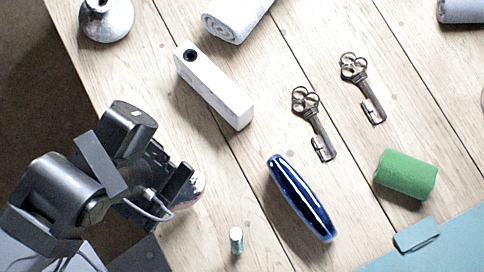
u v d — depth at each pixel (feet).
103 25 3.577
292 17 3.768
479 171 3.525
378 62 3.687
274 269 3.375
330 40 3.726
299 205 3.244
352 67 3.680
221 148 3.555
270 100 3.629
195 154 3.547
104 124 2.319
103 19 3.571
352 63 3.638
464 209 3.454
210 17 3.522
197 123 3.595
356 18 3.763
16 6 6.787
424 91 3.638
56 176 2.188
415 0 3.792
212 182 3.504
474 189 3.484
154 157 2.711
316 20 3.761
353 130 3.578
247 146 3.557
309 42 3.724
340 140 3.563
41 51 6.646
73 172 2.220
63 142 6.380
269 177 3.509
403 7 3.780
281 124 3.591
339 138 3.566
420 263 3.366
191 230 3.434
